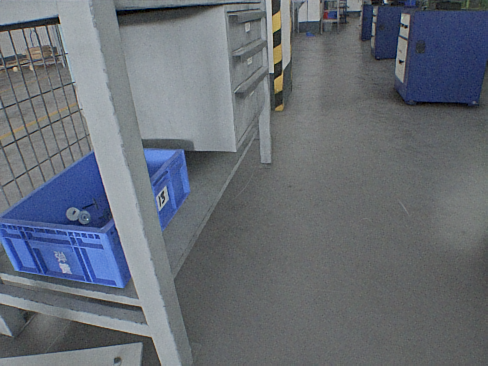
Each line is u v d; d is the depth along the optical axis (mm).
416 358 695
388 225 1125
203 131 1051
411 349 716
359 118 2129
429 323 770
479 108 2184
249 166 1611
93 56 392
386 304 834
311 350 739
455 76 2182
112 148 449
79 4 365
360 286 896
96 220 920
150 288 568
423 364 681
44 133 2361
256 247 1078
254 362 724
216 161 1247
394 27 3870
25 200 766
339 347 739
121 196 485
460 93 2224
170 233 868
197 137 1066
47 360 735
